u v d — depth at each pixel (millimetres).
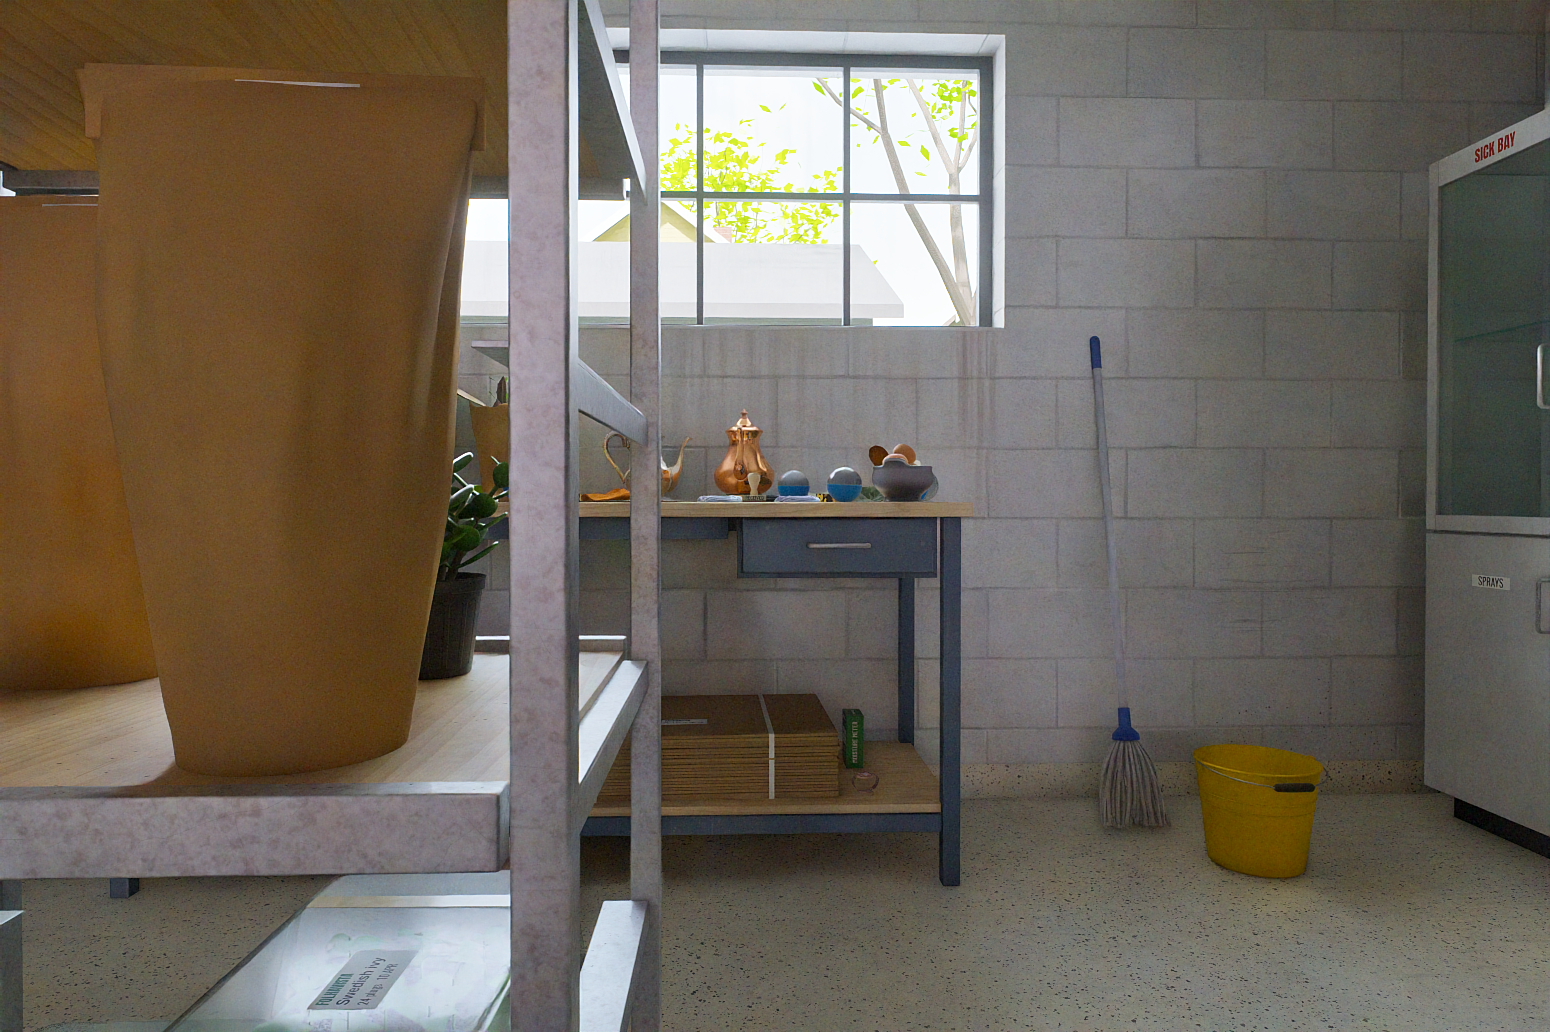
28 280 797
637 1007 1006
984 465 2776
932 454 2770
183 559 534
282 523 529
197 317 509
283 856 471
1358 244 2808
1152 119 2781
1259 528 2808
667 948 1856
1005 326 2773
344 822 472
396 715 601
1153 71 2780
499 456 2222
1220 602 2806
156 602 554
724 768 2198
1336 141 2802
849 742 2450
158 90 589
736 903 2062
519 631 467
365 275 554
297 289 524
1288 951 1844
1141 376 2789
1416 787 2831
